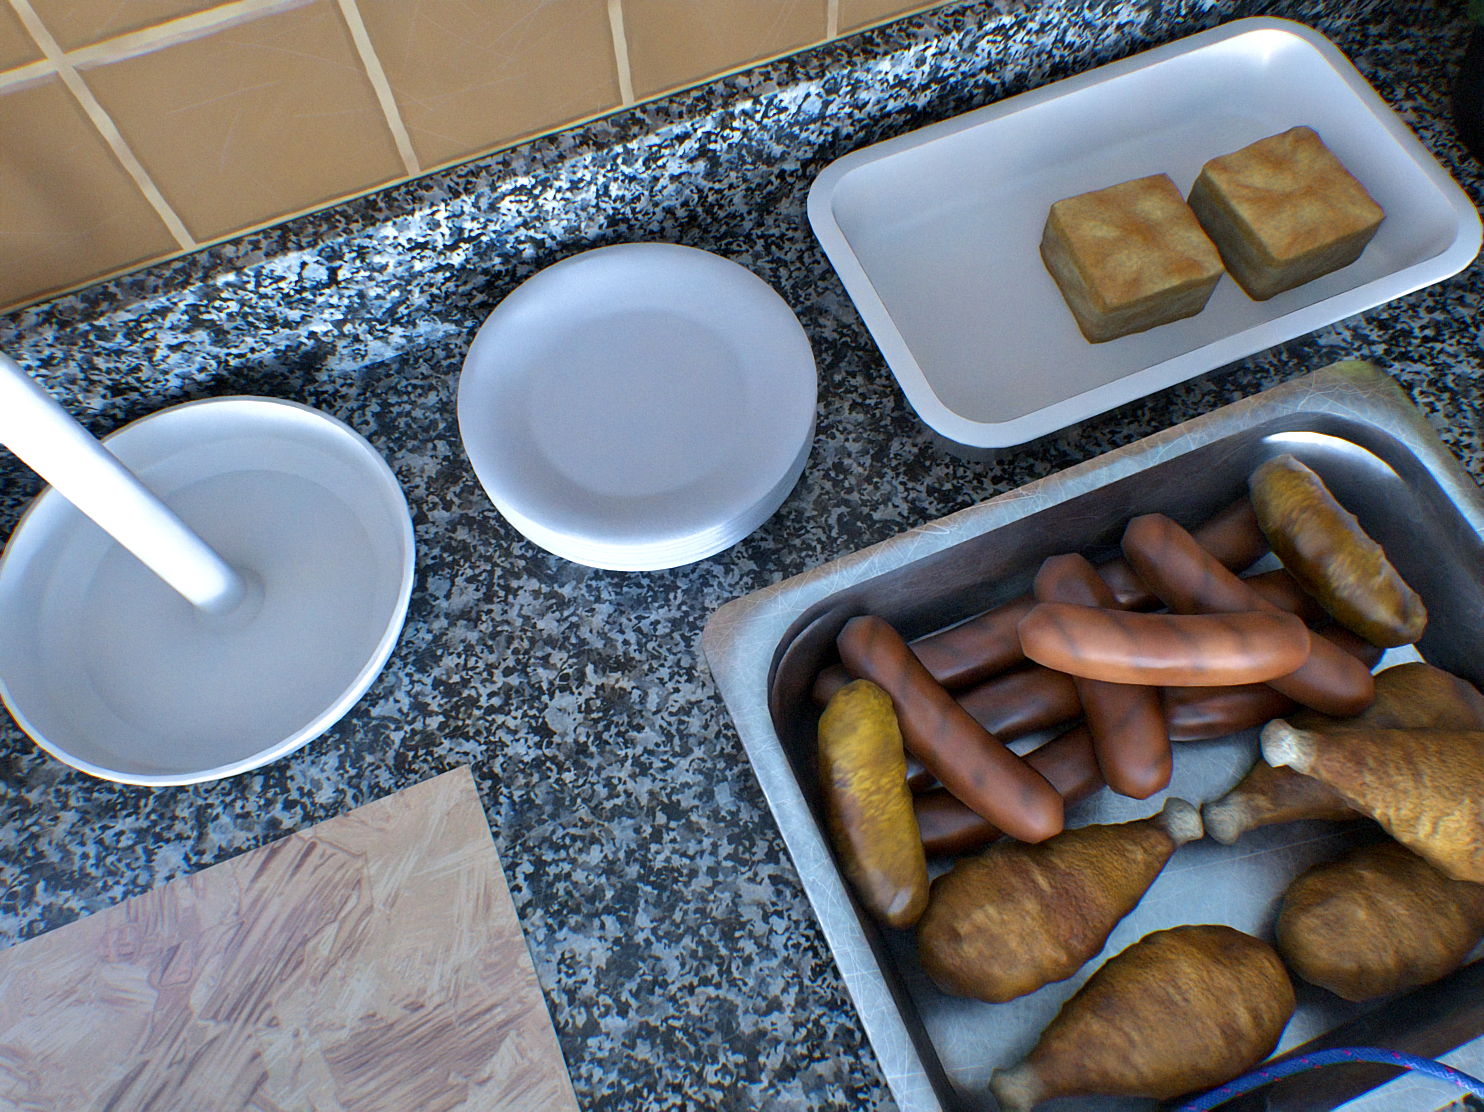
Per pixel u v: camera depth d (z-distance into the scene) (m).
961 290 0.602
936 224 0.620
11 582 0.523
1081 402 0.520
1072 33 0.594
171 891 0.490
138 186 0.480
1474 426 0.566
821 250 0.622
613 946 0.477
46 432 0.393
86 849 0.500
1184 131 0.641
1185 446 0.493
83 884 0.494
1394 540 0.511
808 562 0.546
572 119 0.540
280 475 0.570
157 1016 0.469
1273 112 0.638
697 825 0.497
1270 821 0.465
